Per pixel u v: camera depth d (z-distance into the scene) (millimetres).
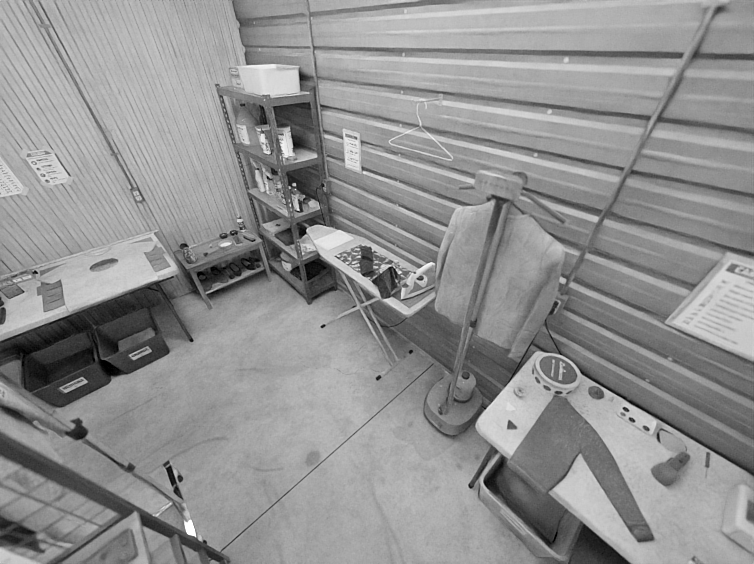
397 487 1737
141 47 2039
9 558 710
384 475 1785
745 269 906
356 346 2537
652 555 945
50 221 2142
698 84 820
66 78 1889
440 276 1505
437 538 1559
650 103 901
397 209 1933
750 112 778
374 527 1595
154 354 2390
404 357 2419
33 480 927
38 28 1735
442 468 1813
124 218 2421
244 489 1732
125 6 1908
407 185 1797
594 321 1336
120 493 1719
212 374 2329
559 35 984
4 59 1711
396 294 1729
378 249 2108
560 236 1262
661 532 989
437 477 1776
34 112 1864
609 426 1260
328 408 2111
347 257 2029
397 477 1777
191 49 2222
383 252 2078
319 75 1906
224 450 1897
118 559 819
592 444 1186
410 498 1695
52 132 1960
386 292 1725
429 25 1273
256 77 1848
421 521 1614
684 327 1080
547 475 1100
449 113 1383
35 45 1751
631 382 1316
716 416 1153
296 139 2441
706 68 809
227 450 1897
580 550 1186
